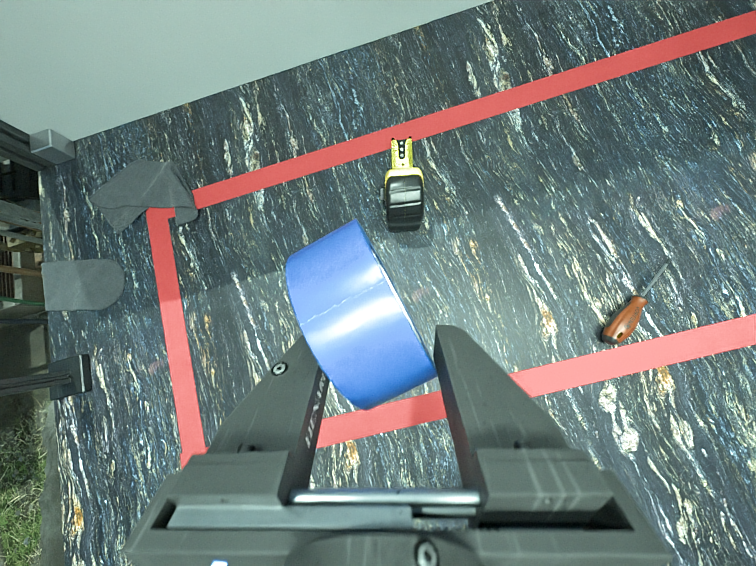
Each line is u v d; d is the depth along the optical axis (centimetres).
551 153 40.0
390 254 40.3
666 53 40.3
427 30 44.8
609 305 36.4
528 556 6.8
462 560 6.2
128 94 43.7
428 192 41.0
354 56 45.5
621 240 37.3
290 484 8.8
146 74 41.6
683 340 34.9
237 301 41.6
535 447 9.1
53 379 39.7
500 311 37.6
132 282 43.8
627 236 37.3
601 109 40.1
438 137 42.1
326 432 37.7
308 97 45.3
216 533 7.5
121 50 38.0
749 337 34.2
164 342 41.9
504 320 37.4
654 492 33.0
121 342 42.6
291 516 7.9
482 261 38.8
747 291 35.0
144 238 44.7
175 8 35.2
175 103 47.1
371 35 44.7
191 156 46.0
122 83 42.0
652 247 36.8
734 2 40.4
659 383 34.5
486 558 6.9
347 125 43.9
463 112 42.2
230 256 42.8
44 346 127.7
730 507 32.0
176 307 42.5
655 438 33.7
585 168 39.2
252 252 42.5
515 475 7.8
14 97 40.1
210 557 7.4
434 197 40.8
